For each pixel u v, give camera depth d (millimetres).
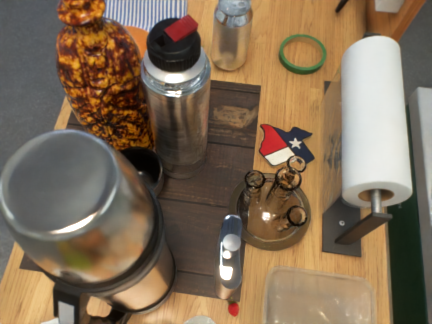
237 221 441
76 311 285
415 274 598
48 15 1944
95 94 441
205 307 505
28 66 1813
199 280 518
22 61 1825
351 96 479
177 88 379
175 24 357
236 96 640
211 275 521
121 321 458
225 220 442
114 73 425
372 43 487
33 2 1981
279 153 587
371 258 531
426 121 645
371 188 429
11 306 506
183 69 365
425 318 555
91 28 381
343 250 531
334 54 677
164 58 351
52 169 217
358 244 535
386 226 719
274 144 593
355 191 442
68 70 417
